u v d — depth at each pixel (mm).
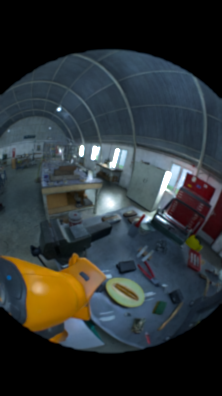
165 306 224
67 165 1577
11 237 1011
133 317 207
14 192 2189
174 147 2099
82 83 1544
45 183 1365
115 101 2188
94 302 286
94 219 900
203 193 1760
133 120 2542
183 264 534
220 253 1224
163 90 873
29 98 1570
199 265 462
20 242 1050
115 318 205
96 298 311
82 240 469
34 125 5544
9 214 1402
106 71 766
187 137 1564
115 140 3898
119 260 567
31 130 5656
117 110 2500
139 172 3143
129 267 484
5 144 4131
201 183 1748
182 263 546
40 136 6798
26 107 2468
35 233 1362
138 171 3167
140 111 2055
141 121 2355
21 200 1995
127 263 509
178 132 1696
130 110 2148
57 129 7591
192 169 2166
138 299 280
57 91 1971
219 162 1057
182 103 870
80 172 2372
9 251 780
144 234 830
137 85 1134
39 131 6328
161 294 330
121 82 1225
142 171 3044
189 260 527
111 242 699
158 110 1607
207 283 251
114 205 2979
